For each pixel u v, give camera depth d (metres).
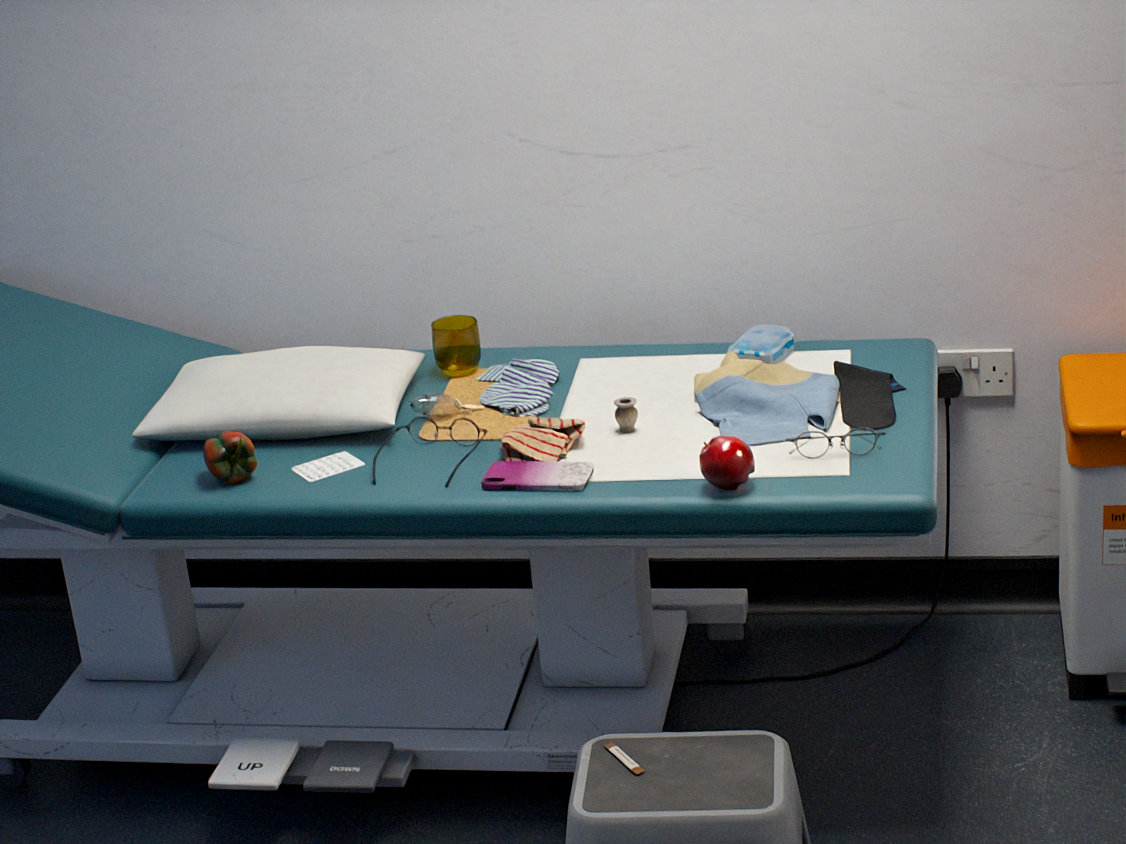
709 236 3.428
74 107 3.526
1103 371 3.263
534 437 2.990
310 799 3.201
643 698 3.214
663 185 3.407
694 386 3.180
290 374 3.187
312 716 3.223
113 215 3.593
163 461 3.113
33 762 3.372
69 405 3.215
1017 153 3.288
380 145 3.461
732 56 3.304
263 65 3.440
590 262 3.481
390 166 3.473
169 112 3.501
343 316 3.595
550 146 3.413
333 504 2.918
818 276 3.424
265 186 3.524
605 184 3.423
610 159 3.405
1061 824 2.958
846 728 3.266
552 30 3.336
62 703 3.350
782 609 3.656
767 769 2.766
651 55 3.325
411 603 3.565
